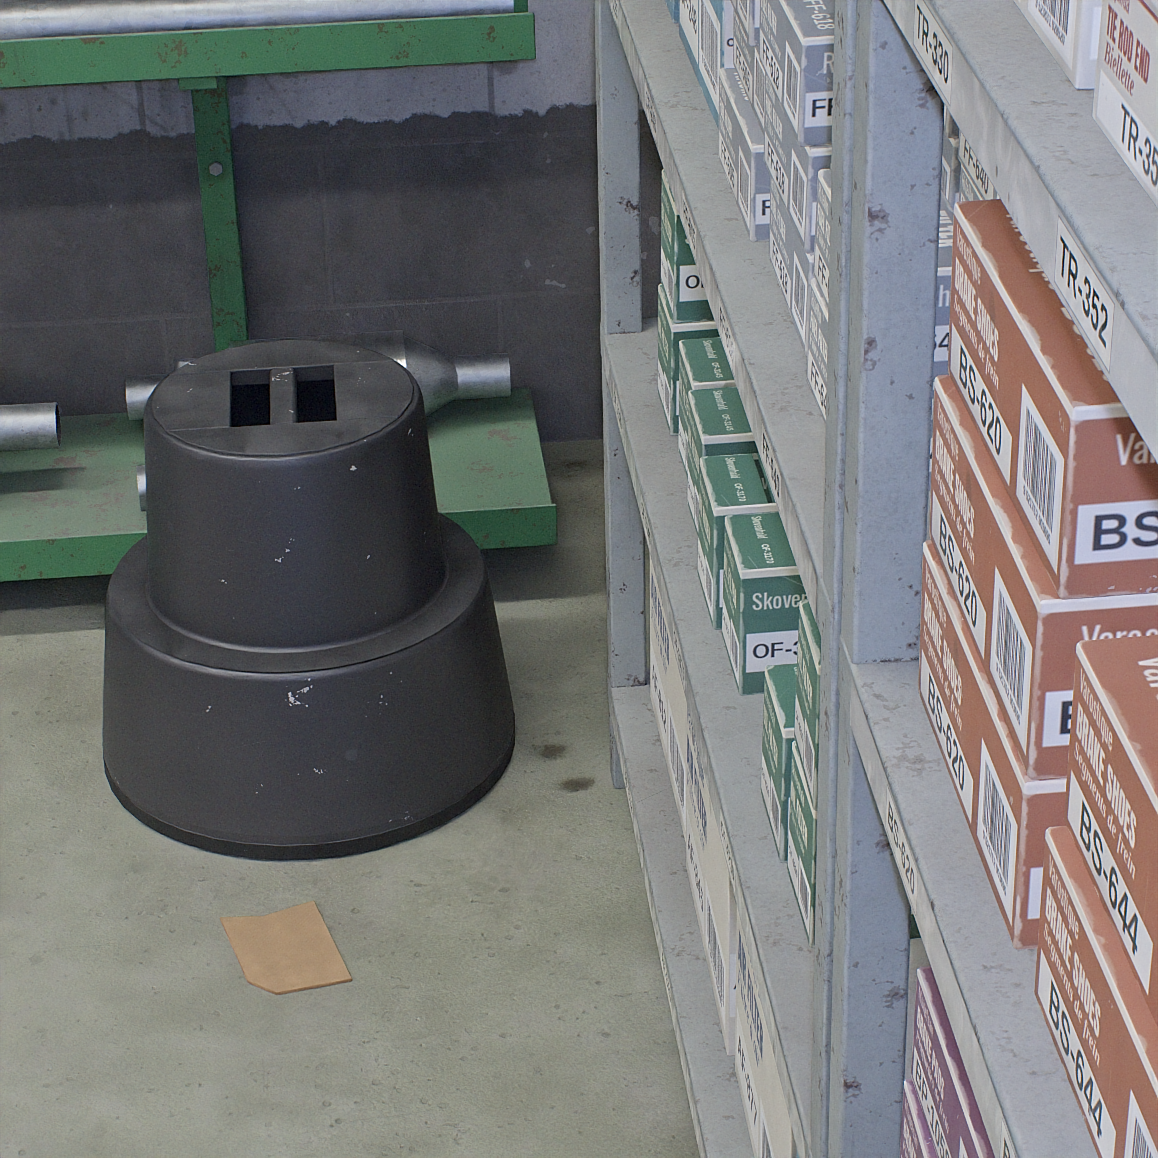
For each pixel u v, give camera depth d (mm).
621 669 2859
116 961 2699
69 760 2997
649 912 2747
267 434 2742
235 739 2783
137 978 2675
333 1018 2618
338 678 2761
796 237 1756
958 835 1307
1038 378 1157
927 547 1366
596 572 3314
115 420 3453
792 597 2096
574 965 2678
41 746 3021
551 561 3339
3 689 3121
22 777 2971
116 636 2850
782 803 1924
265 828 2815
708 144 2050
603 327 2688
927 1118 1490
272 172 3393
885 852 1494
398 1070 2553
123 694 2857
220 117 3307
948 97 1119
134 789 2881
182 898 2783
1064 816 1162
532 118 3392
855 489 1394
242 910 2764
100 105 3333
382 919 2746
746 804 2009
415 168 3408
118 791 2915
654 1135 2471
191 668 2773
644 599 2824
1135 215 944
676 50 2221
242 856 2833
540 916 2745
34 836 2879
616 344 2663
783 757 1908
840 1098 1573
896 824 1337
